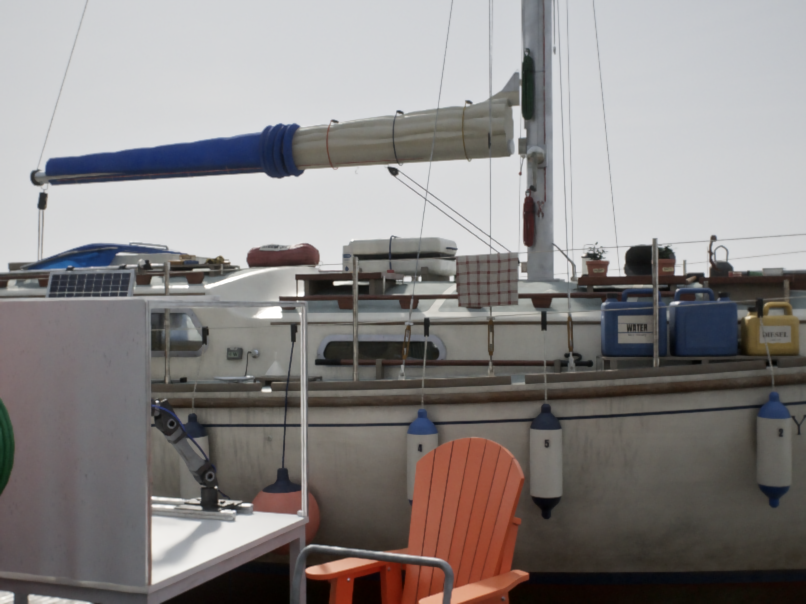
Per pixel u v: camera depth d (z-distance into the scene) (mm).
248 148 6293
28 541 2928
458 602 2973
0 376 2957
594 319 4881
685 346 4558
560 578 4811
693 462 4505
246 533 3442
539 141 5712
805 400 4464
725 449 4492
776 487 4338
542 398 4476
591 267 5154
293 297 5405
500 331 4964
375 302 5359
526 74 5711
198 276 5627
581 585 4836
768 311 4620
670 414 4460
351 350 5168
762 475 4370
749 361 4453
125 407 2798
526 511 4618
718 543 4679
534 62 5724
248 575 5138
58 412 2892
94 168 6711
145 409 2781
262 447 4794
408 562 2712
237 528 3523
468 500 3482
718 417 4460
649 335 4566
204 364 5411
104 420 2829
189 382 5305
